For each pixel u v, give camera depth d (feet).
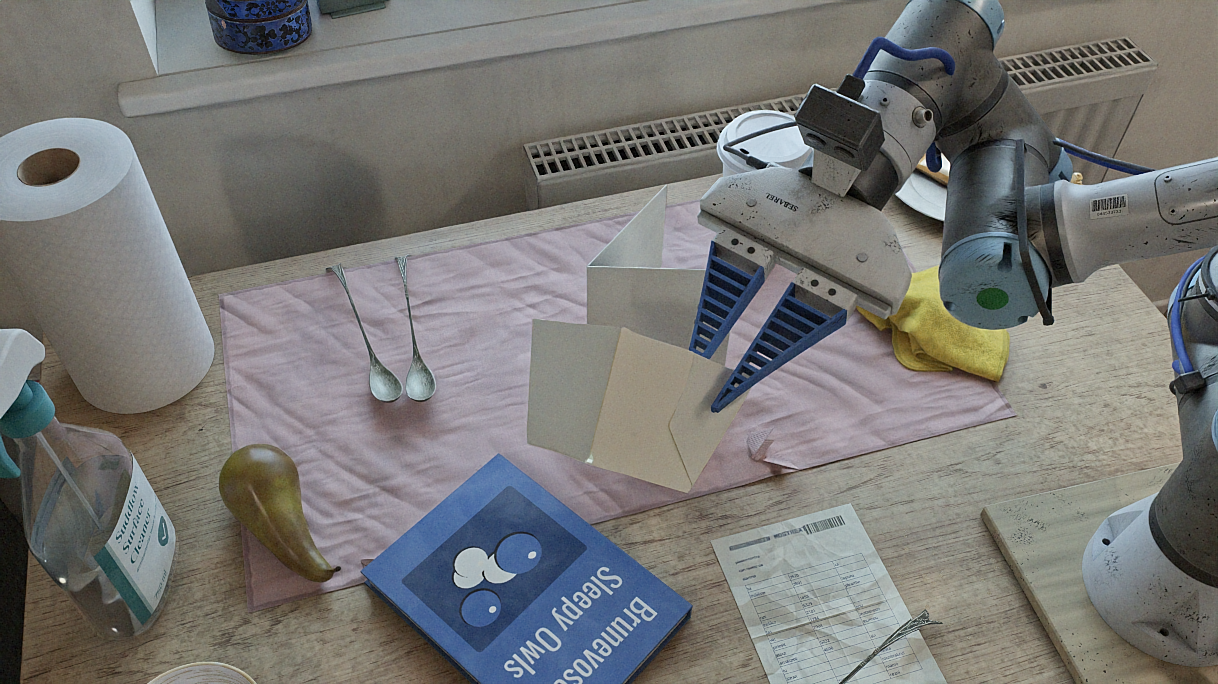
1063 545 2.748
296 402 3.093
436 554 2.684
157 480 2.912
